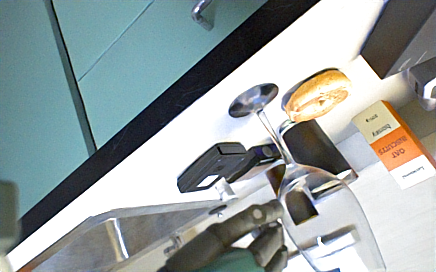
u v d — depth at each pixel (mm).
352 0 287
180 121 352
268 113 440
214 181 521
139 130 368
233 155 461
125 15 478
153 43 435
